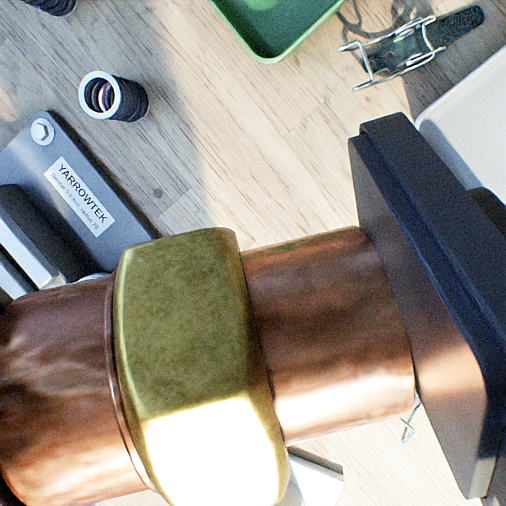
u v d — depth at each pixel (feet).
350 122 1.133
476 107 1.060
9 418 0.181
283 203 1.210
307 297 0.195
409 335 0.185
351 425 0.208
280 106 1.158
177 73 1.190
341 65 1.109
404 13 1.059
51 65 1.252
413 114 1.102
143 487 0.203
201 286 0.186
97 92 1.140
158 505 1.507
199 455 0.177
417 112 1.099
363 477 1.339
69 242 1.315
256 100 1.166
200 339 0.175
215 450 0.177
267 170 1.199
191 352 0.173
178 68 1.187
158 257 0.195
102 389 0.183
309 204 1.197
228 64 1.160
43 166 1.279
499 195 1.092
